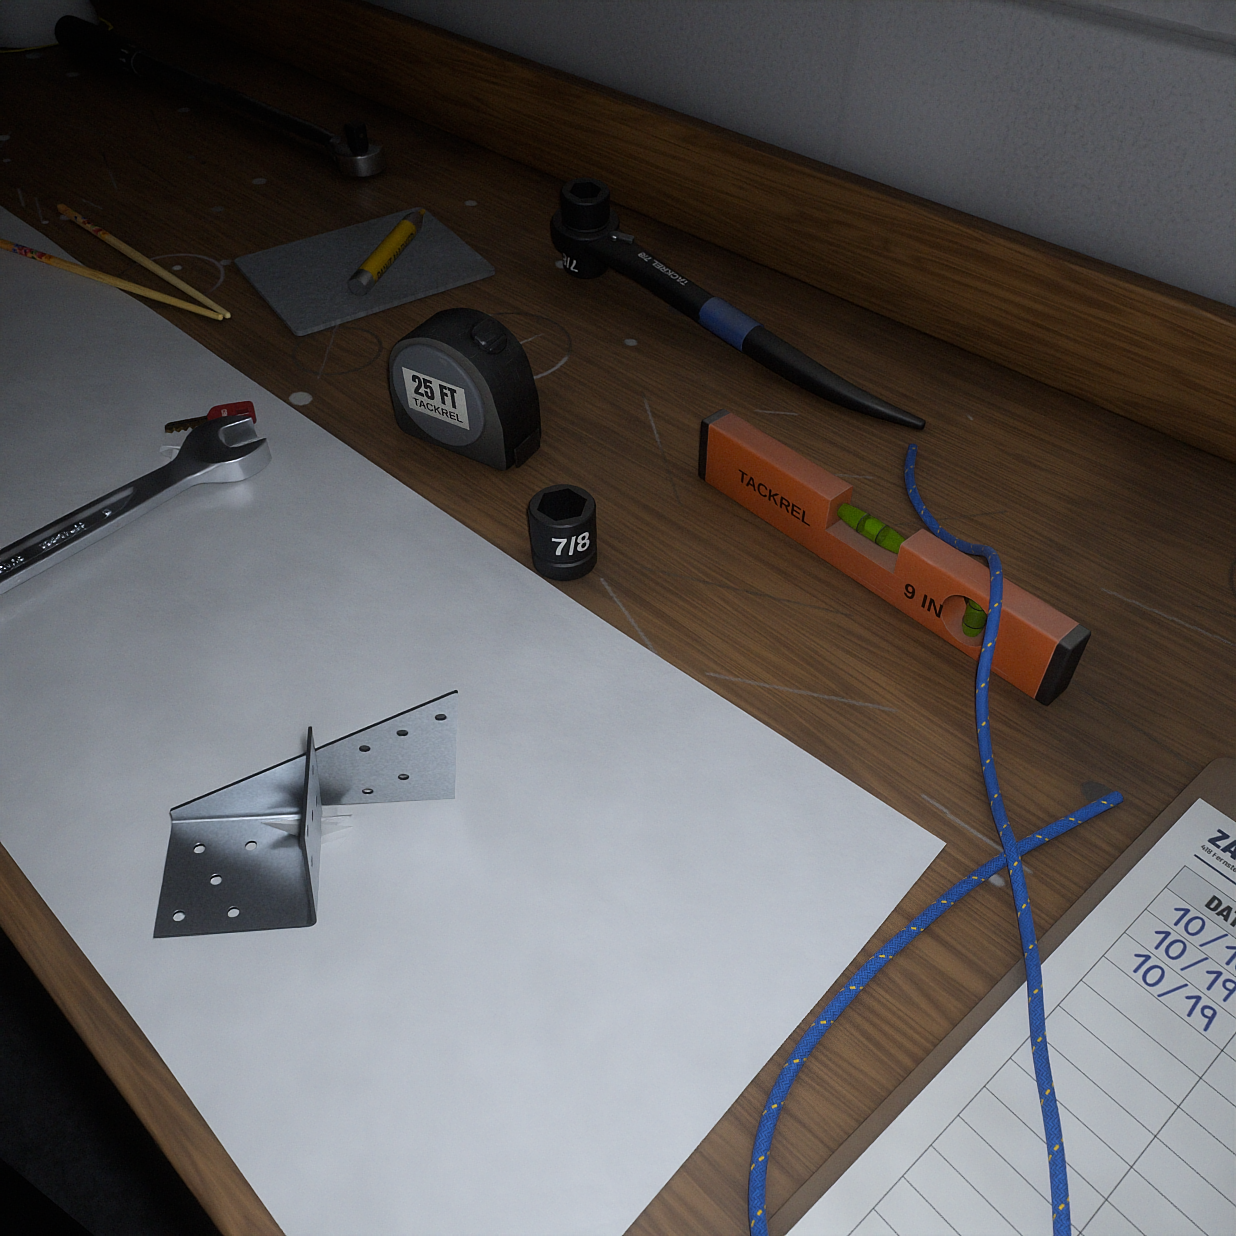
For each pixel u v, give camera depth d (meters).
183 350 0.715
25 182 0.897
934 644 0.529
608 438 0.647
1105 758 0.480
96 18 1.163
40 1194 0.574
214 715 0.498
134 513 0.584
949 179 0.676
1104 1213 0.348
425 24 0.927
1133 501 0.604
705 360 0.706
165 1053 0.389
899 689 0.509
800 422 0.658
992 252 0.660
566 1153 0.365
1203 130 0.564
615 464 0.629
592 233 0.750
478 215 0.852
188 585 0.559
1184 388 0.622
